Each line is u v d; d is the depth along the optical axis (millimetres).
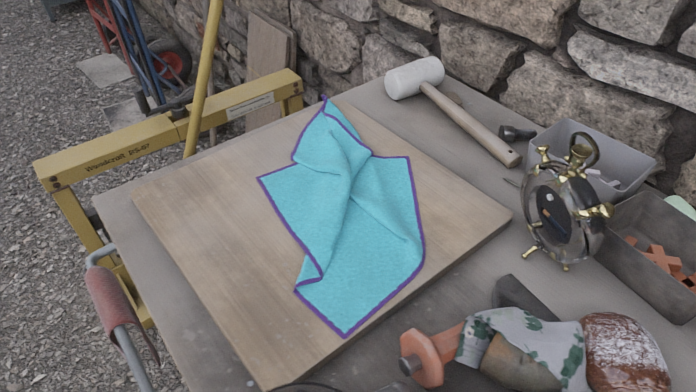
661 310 606
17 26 3199
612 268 653
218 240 696
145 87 2471
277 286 635
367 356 580
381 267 653
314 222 709
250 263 664
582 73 928
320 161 806
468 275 663
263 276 648
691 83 761
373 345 590
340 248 679
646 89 820
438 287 650
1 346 1485
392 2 1237
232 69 2486
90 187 2012
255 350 569
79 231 1333
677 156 857
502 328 531
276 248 683
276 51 1771
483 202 741
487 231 698
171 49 2448
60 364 1440
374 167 794
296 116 922
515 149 862
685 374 555
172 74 2547
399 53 1323
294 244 688
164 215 736
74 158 1240
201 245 690
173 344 597
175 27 2994
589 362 534
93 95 2544
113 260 1495
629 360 517
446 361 537
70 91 2581
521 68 1001
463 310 623
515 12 967
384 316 608
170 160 2135
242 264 663
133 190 779
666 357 570
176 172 809
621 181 781
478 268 672
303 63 1777
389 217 701
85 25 3184
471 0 1032
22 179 2065
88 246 1377
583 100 912
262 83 1491
